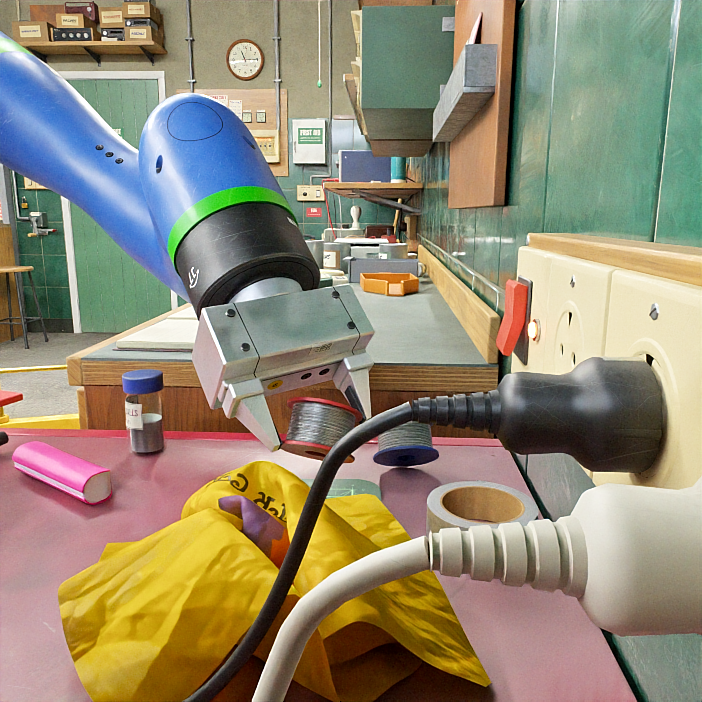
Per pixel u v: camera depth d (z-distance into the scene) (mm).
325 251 1601
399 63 1068
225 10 4736
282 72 4812
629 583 103
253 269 441
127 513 449
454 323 886
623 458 184
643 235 286
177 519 441
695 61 240
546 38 470
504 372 635
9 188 5086
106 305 5289
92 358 666
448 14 1048
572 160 398
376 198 2245
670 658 252
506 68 598
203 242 447
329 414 414
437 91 1075
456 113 752
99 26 4807
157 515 447
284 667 122
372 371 653
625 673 309
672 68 263
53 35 4581
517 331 365
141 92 4898
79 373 670
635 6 299
